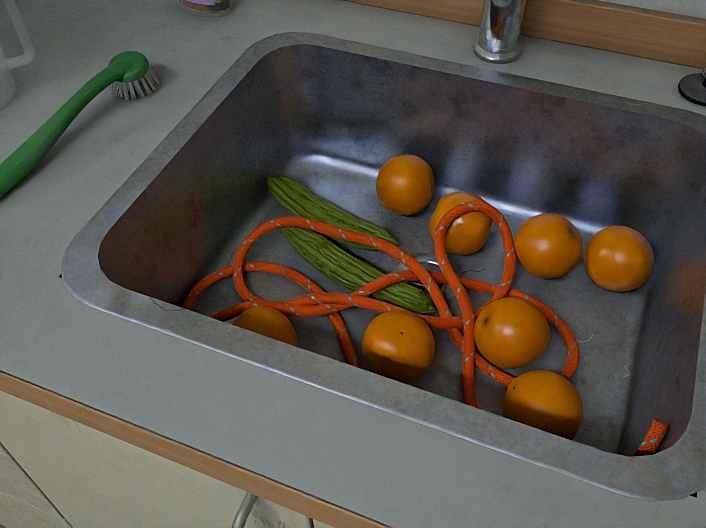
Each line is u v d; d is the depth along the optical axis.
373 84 0.804
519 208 0.832
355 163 0.887
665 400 0.555
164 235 0.690
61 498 0.876
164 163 0.669
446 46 0.795
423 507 0.446
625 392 0.671
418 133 0.823
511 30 0.746
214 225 0.772
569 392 0.601
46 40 0.822
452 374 0.693
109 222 0.618
